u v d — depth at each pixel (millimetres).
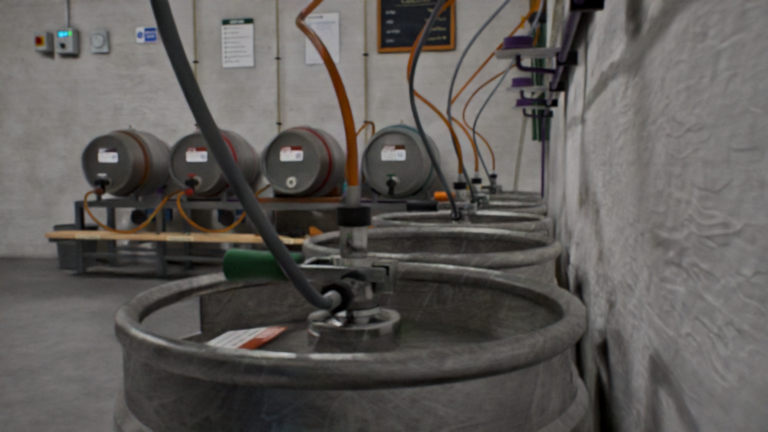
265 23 4087
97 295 3266
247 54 4116
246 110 4158
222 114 4196
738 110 332
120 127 4370
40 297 3222
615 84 816
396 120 3953
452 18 3807
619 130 783
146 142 3856
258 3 4089
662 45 532
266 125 4137
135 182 3789
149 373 436
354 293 531
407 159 3380
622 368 773
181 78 352
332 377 376
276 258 404
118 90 4353
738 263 340
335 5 3979
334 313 509
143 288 3452
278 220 4169
